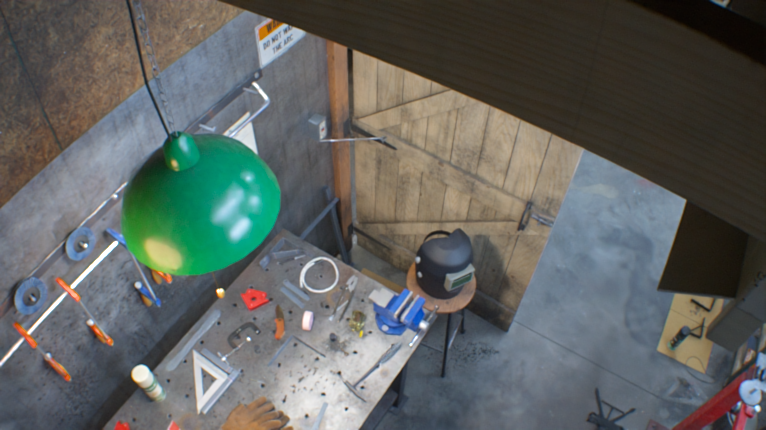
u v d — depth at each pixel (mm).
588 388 2966
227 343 2158
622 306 3280
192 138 1063
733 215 249
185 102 1759
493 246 2727
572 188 3846
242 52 1884
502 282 2876
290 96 2268
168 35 1558
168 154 1044
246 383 2060
